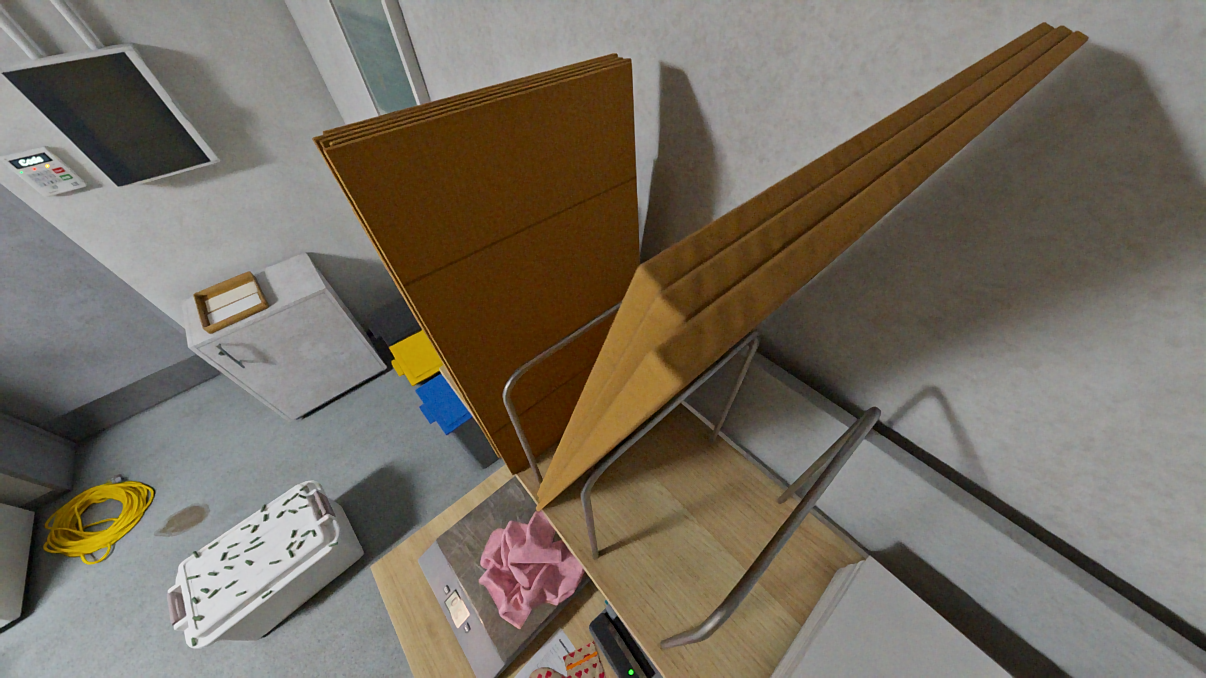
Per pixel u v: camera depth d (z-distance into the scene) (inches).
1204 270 8.29
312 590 64.78
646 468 22.12
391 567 38.08
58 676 59.91
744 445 23.05
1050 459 12.48
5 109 50.77
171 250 69.89
